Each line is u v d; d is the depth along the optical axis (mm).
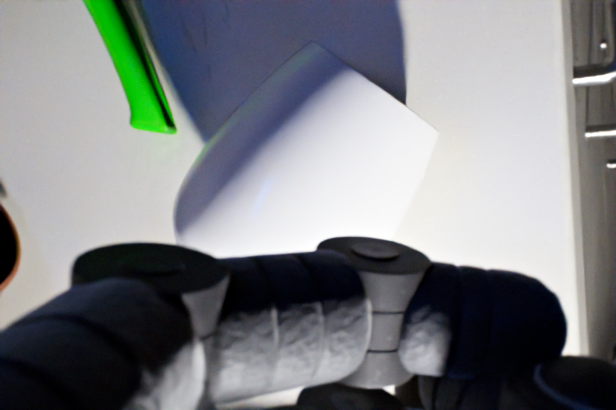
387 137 239
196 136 341
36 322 85
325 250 127
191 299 101
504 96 280
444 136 289
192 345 98
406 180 248
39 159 383
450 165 288
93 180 366
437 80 292
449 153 288
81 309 88
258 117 245
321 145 235
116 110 362
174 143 346
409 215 294
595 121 651
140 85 334
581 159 516
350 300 119
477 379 128
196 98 342
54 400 72
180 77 347
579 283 276
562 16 277
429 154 256
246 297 110
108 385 79
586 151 555
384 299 123
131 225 354
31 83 389
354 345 119
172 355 92
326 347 116
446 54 291
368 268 123
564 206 269
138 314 92
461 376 129
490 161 281
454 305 124
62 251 372
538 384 114
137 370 85
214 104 338
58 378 75
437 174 290
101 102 367
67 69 378
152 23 356
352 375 126
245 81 331
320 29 316
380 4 305
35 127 386
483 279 128
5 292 387
